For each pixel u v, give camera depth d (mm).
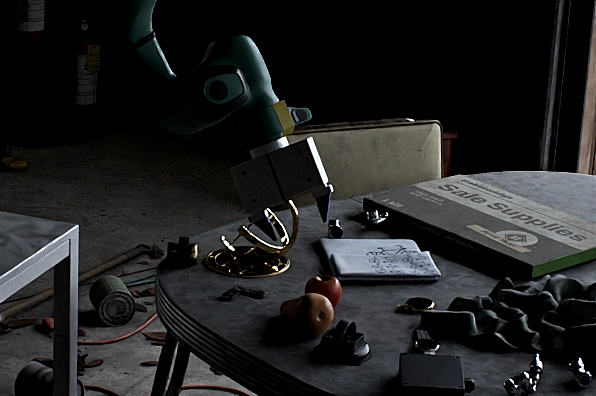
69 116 6400
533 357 2781
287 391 2677
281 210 3544
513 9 5578
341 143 3578
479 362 2751
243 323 2851
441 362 2656
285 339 2798
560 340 2800
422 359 2663
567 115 5409
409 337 2831
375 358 2745
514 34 5658
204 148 6319
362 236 3275
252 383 2743
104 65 6622
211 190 5874
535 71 5610
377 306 2950
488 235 3225
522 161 5622
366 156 3604
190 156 6219
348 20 6149
